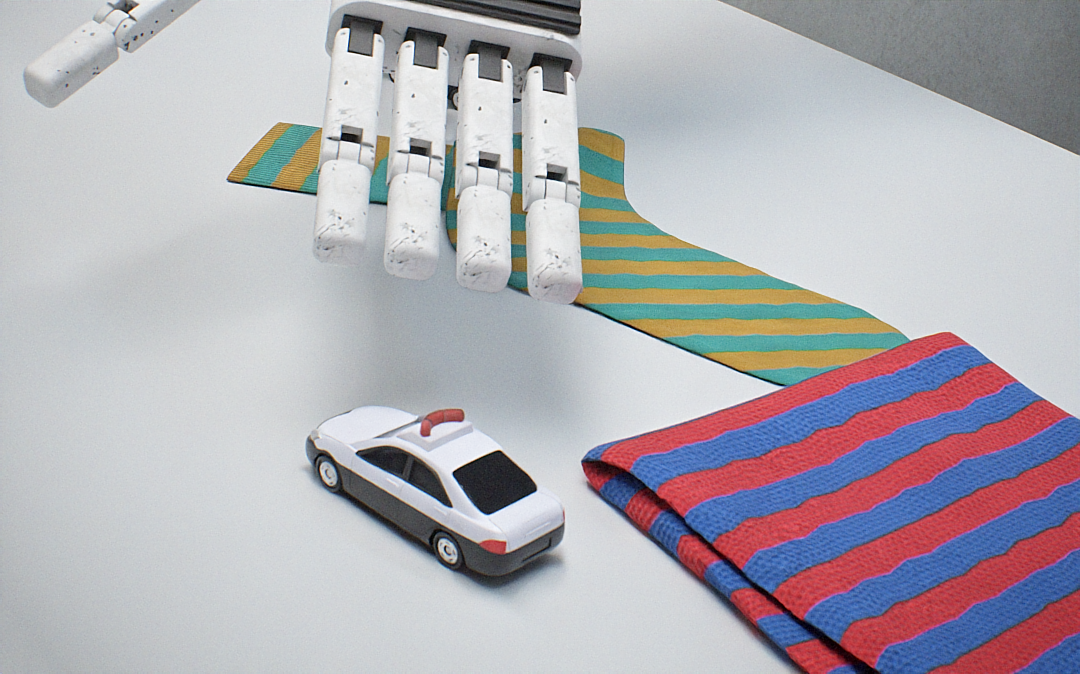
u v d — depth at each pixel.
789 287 0.550
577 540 0.391
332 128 0.431
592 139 0.630
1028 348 0.525
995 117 1.910
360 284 0.521
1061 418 0.448
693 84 0.777
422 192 0.425
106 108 0.657
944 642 0.342
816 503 0.399
